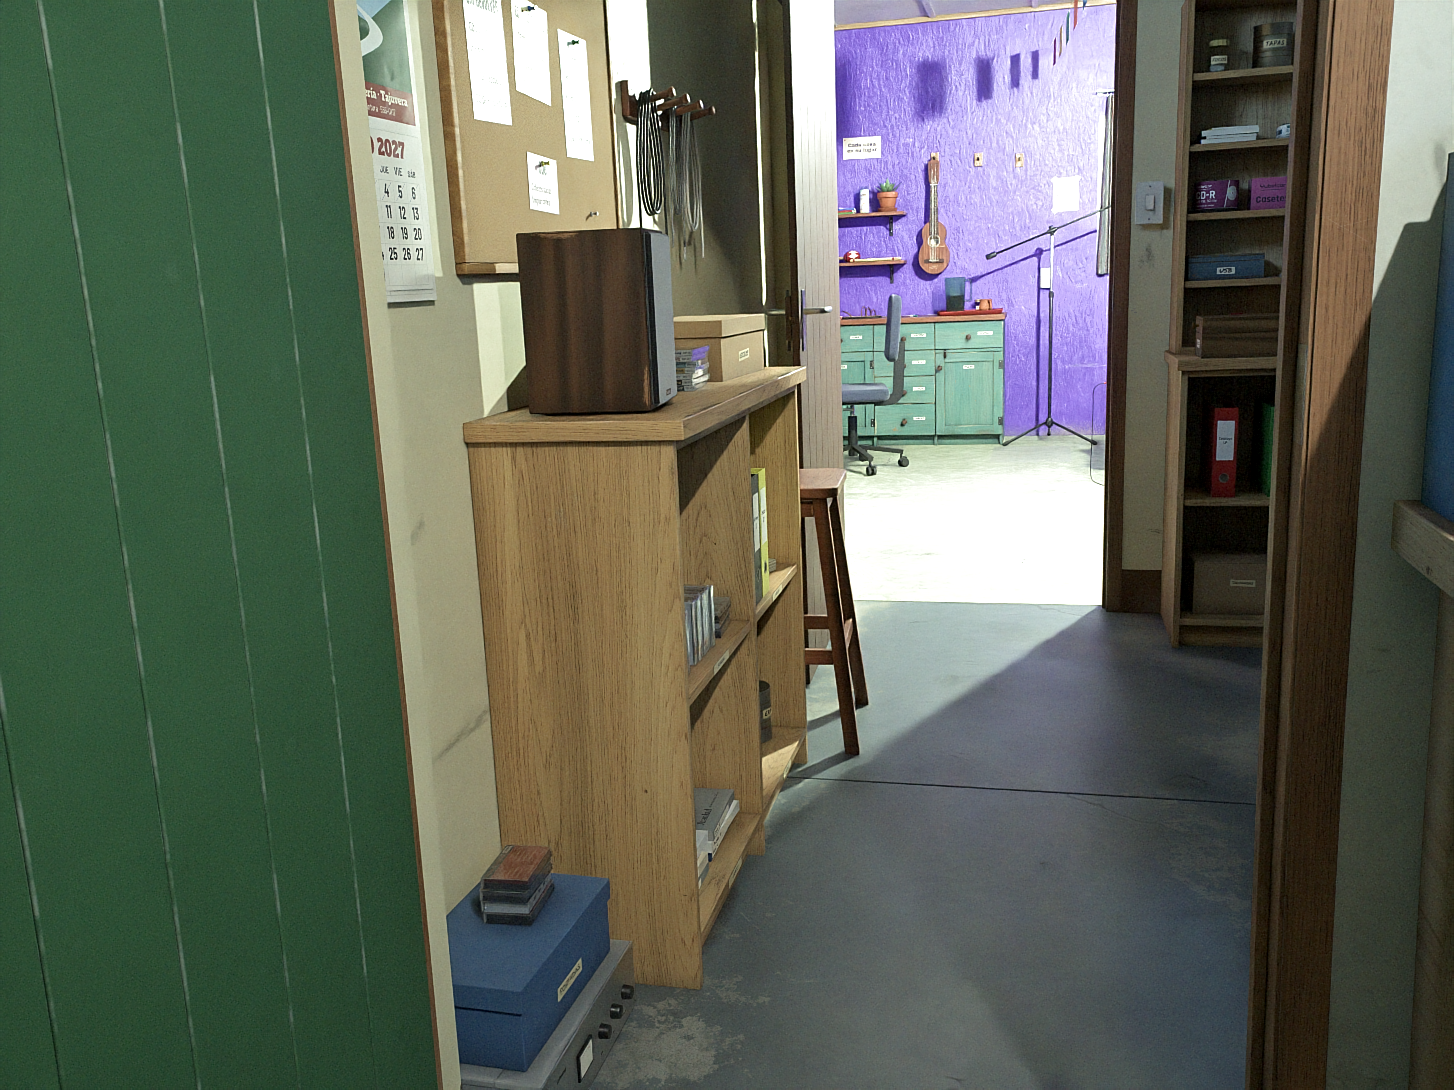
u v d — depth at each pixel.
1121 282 3.800
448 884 1.845
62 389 0.816
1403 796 1.070
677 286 2.969
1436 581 0.890
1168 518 3.753
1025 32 7.712
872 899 2.249
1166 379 3.830
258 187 1.030
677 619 1.864
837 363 3.953
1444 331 0.929
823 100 3.612
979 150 7.916
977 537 5.206
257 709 1.029
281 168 1.063
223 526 0.983
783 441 2.733
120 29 0.871
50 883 0.808
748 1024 1.892
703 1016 1.917
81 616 0.833
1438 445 0.938
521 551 1.901
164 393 0.914
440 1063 1.450
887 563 4.814
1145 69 3.666
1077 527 5.316
